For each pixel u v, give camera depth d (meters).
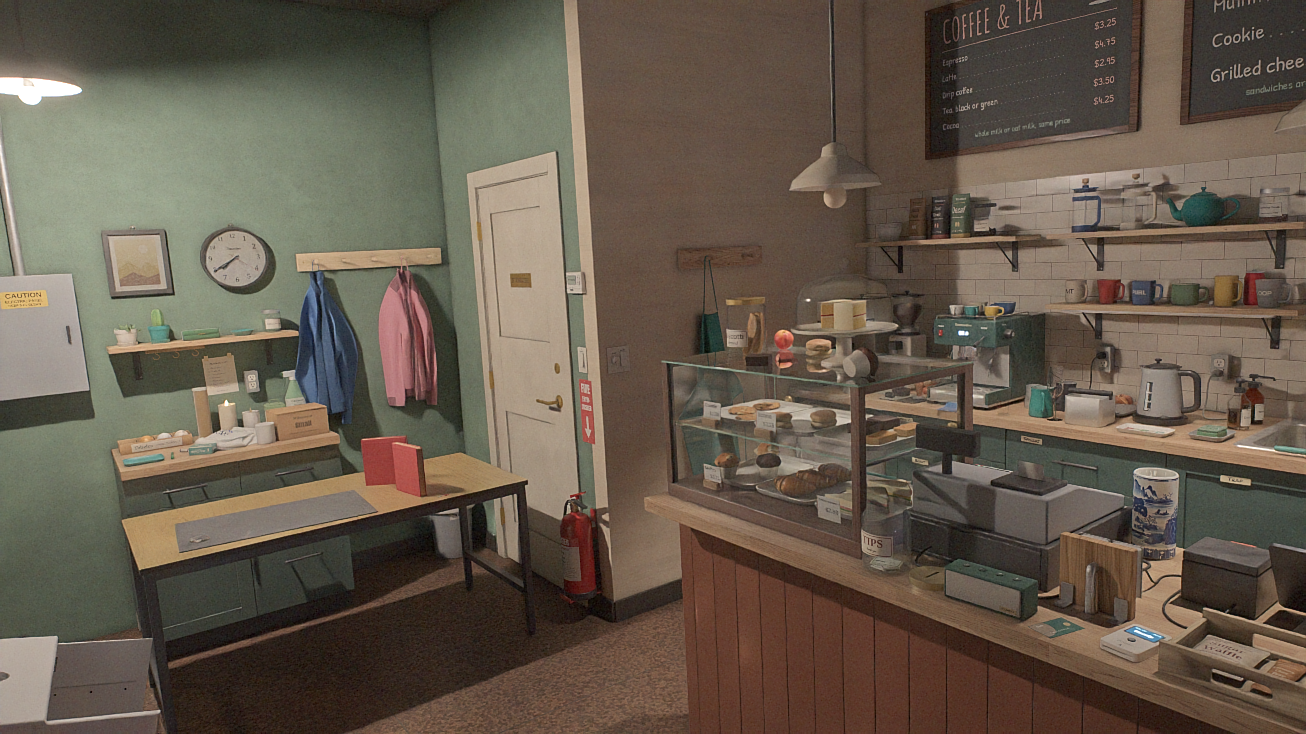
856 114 4.420
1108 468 3.038
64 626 3.791
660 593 3.876
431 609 3.987
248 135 4.070
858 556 1.946
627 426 3.693
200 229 3.981
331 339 4.271
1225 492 2.746
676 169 3.733
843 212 4.426
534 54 3.678
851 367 1.958
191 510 3.367
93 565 3.838
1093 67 3.476
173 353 3.958
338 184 4.343
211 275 3.986
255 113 4.080
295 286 4.260
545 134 3.690
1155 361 3.441
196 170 3.949
